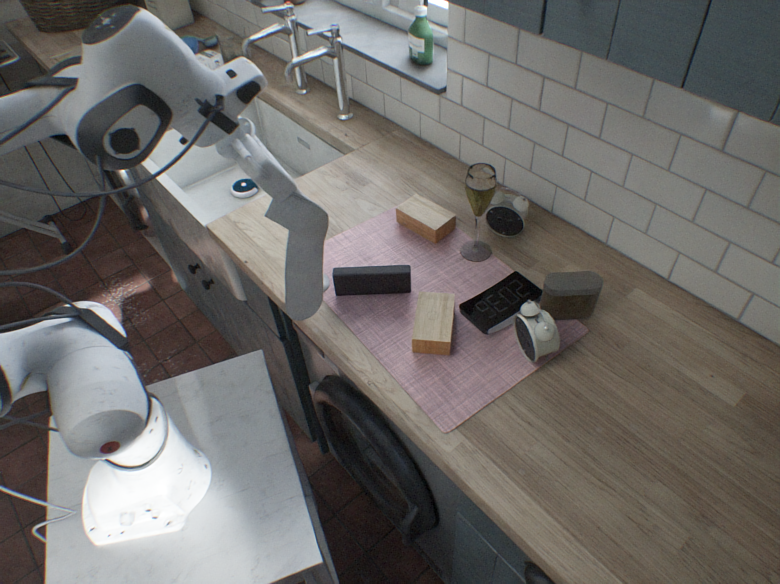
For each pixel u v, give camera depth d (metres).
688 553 0.801
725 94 0.591
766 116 0.571
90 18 2.268
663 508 0.847
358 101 1.718
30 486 1.870
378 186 1.428
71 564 0.929
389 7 1.656
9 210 2.734
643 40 0.630
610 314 1.113
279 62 1.939
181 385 1.171
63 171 2.809
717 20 0.560
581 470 0.894
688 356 1.038
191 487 0.976
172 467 0.923
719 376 1.005
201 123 0.702
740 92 0.579
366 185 1.432
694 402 0.971
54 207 2.874
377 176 1.457
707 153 0.966
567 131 1.176
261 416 1.114
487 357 1.050
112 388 0.716
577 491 0.871
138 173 1.818
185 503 0.968
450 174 1.453
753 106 0.576
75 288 2.511
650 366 1.025
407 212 1.283
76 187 2.896
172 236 1.903
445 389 1.005
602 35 0.664
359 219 1.340
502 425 0.954
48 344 0.737
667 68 0.625
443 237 1.280
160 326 2.341
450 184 1.423
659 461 0.899
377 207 1.369
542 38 1.104
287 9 1.593
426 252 1.251
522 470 0.898
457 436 0.943
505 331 1.091
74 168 2.838
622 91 1.031
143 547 0.946
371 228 1.314
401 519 1.427
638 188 1.111
